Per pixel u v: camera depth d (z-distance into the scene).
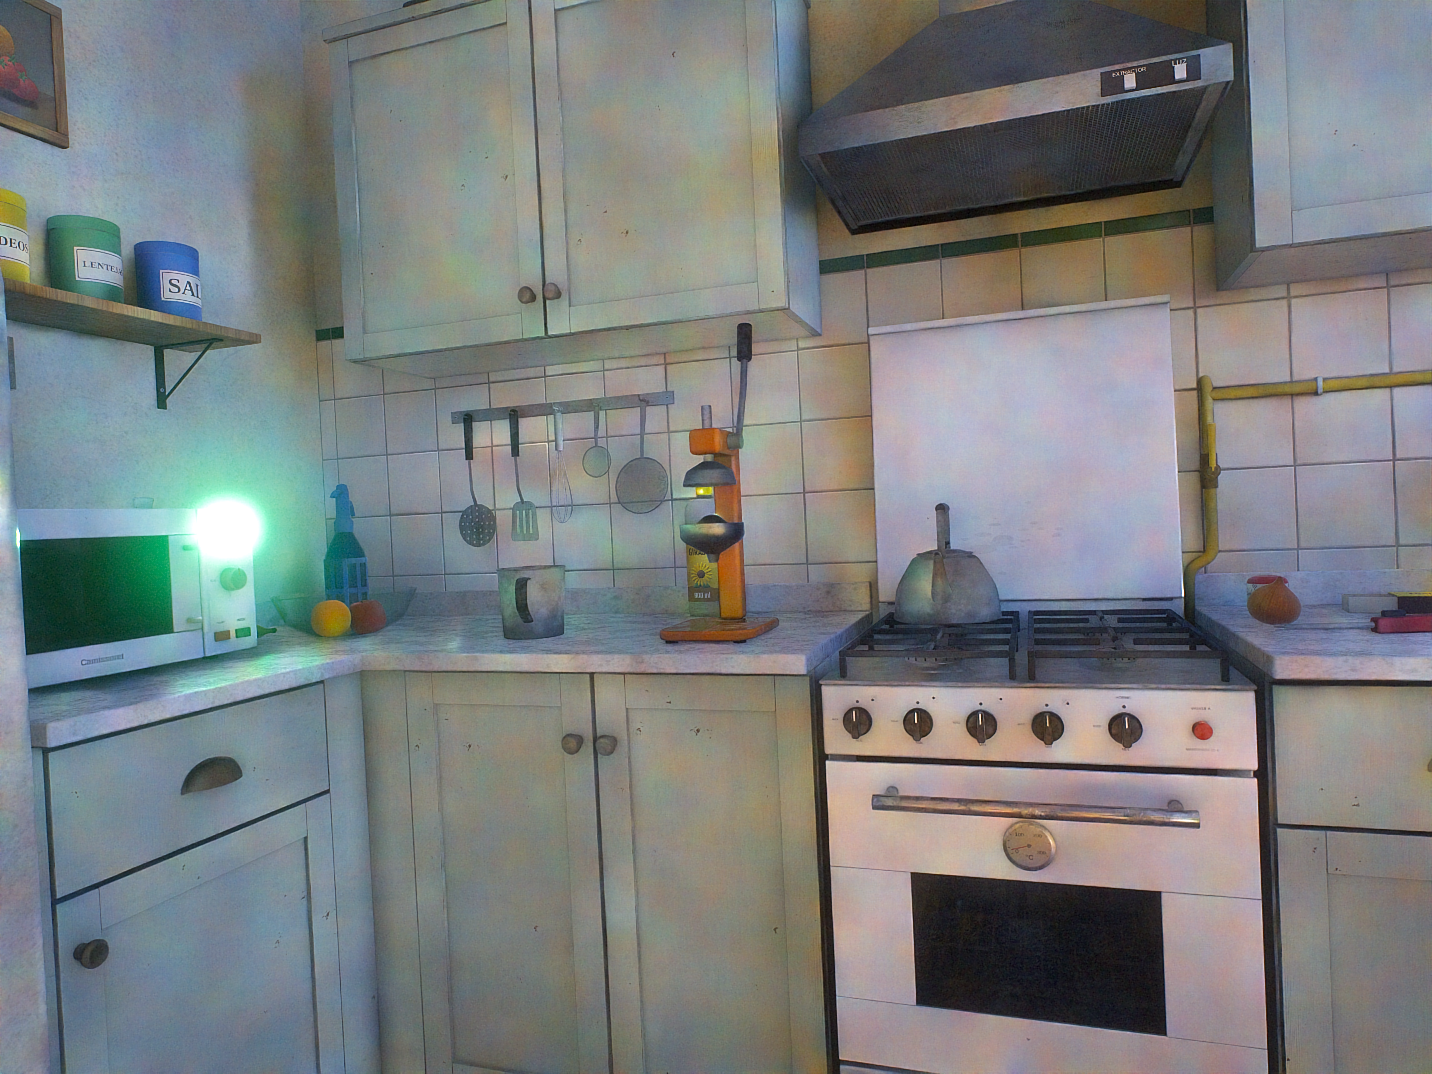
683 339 1.914
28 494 1.676
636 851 1.491
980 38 1.528
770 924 1.421
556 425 2.113
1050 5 1.546
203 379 2.042
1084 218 1.781
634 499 2.074
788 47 1.751
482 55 1.856
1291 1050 1.190
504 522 2.207
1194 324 1.719
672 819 1.469
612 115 1.768
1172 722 1.187
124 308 1.652
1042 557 1.745
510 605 1.693
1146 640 1.318
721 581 1.667
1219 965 1.174
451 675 1.585
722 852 1.443
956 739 1.275
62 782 1.136
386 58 1.930
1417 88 1.354
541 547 2.177
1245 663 1.311
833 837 1.332
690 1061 1.471
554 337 1.838
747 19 1.668
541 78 1.806
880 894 1.312
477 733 1.581
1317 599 1.650
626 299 1.762
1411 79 1.356
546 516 2.170
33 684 1.276
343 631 1.839
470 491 2.204
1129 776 1.202
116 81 1.872
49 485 1.712
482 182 1.865
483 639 1.726
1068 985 1.528
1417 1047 1.152
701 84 1.709
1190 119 1.454
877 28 1.896
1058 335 1.751
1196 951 1.182
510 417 2.154
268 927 1.437
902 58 1.557
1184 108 1.538
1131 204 1.753
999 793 1.255
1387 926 1.158
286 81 2.311
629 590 2.085
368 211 1.956
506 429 2.198
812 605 1.949
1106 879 1.215
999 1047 1.265
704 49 1.705
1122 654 1.217
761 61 1.662
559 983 1.544
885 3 1.890
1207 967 1.179
